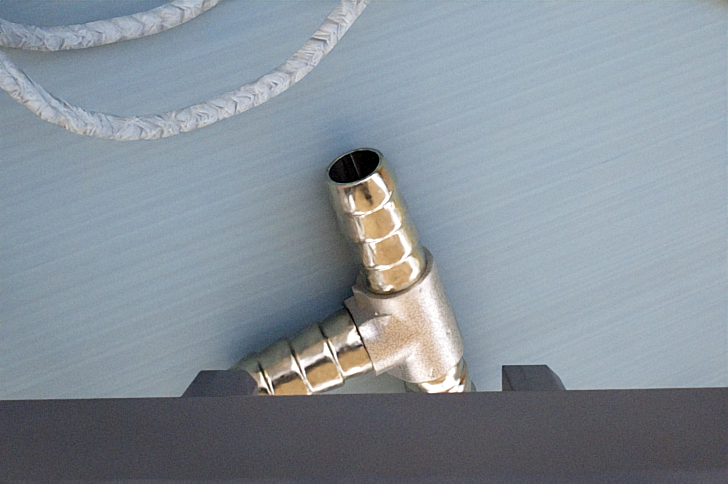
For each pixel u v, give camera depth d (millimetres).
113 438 126
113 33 216
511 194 266
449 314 255
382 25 241
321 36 221
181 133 234
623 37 262
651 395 137
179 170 237
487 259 270
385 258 242
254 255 249
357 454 122
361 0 220
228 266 248
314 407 134
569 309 283
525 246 272
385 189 237
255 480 116
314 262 255
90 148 229
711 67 273
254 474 117
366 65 243
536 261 275
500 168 263
